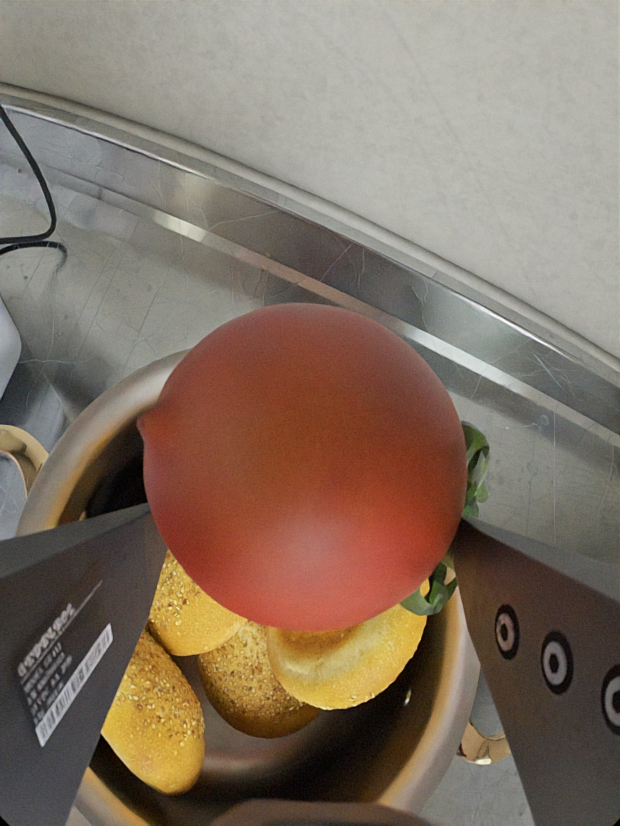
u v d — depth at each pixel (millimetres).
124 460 225
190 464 75
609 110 186
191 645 209
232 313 318
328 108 242
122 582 84
